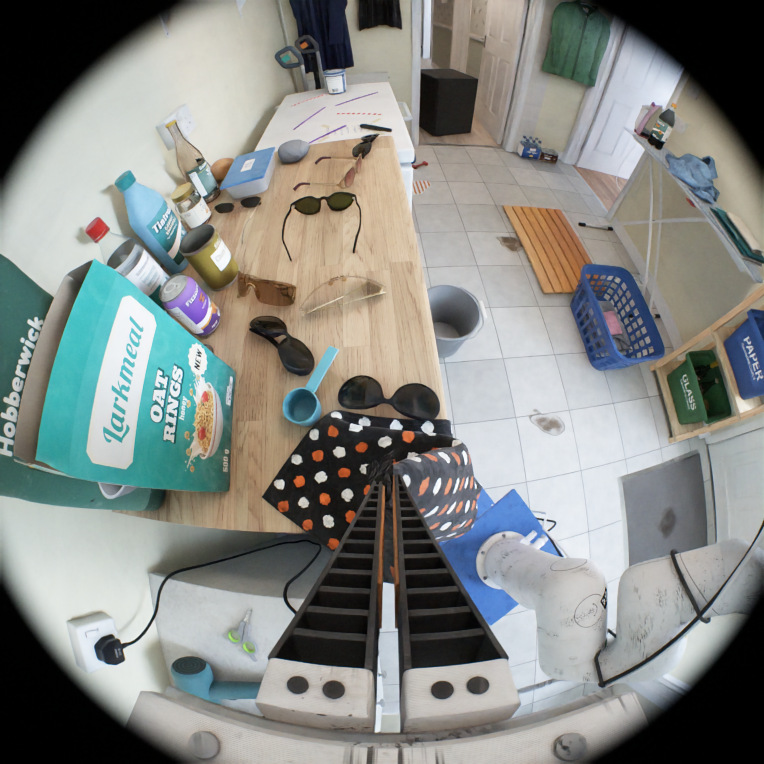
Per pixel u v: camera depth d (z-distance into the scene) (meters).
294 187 0.594
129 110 0.312
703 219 0.802
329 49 1.190
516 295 1.545
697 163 0.693
